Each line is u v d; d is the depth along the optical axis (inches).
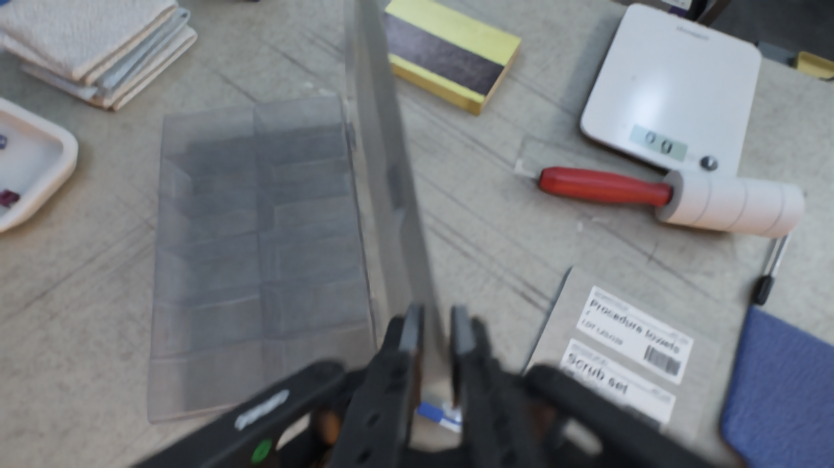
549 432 3.73
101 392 11.64
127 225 13.51
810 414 12.28
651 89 15.81
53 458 10.99
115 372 11.85
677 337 12.87
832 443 12.01
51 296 12.55
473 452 2.68
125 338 12.20
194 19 16.93
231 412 3.25
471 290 13.25
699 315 13.31
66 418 11.35
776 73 17.37
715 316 13.32
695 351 12.75
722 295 13.60
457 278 13.38
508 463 2.49
